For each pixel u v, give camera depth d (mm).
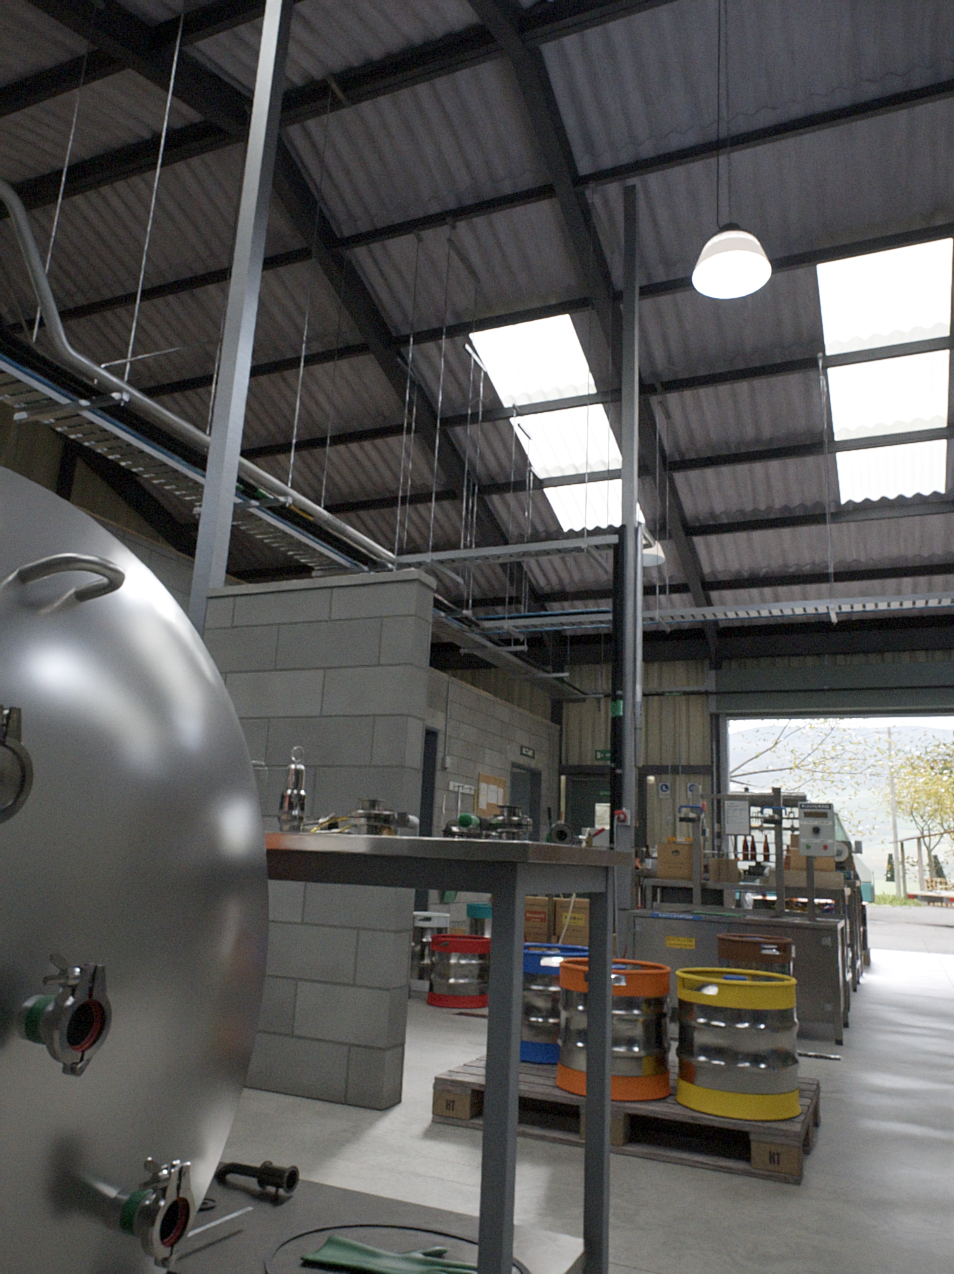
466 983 5568
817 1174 2769
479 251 8626
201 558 4223
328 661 3773
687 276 8393
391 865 1495
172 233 9009
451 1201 2412
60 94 6964
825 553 11520
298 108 7469
